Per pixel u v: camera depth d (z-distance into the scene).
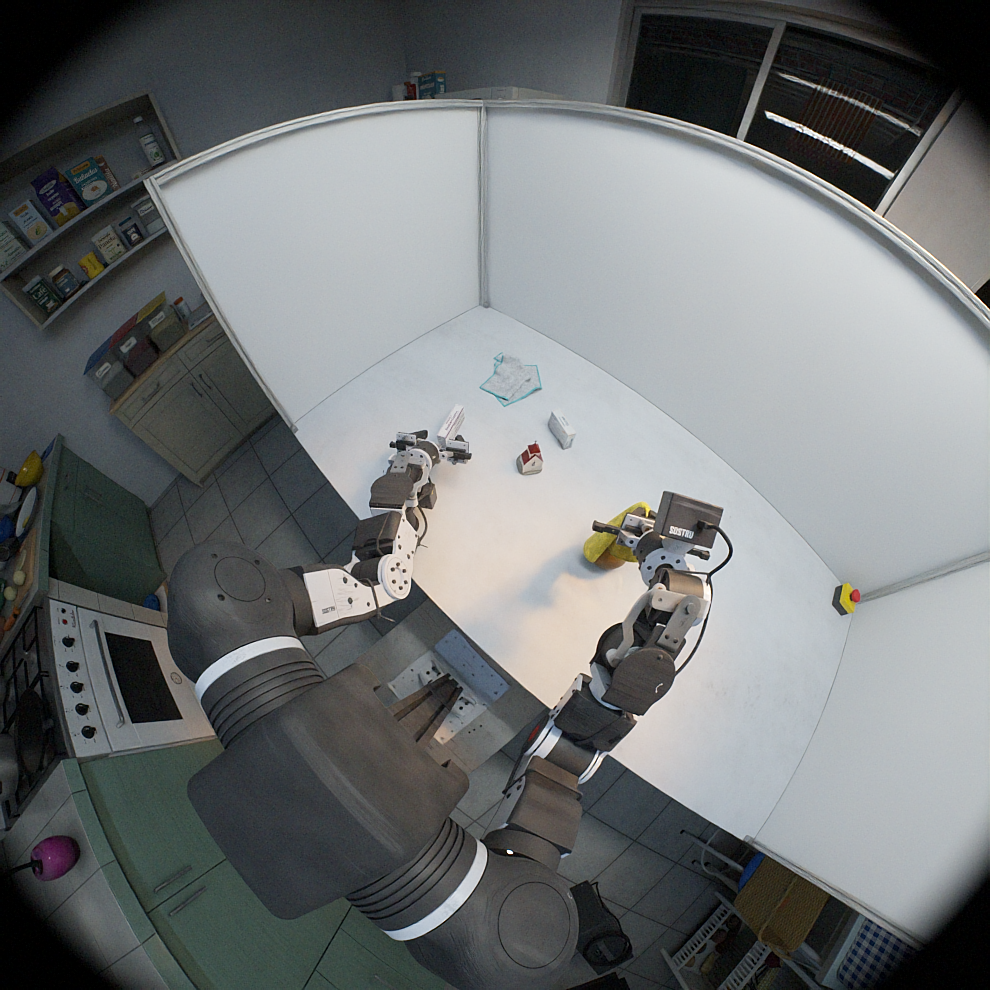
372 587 0.346
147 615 0.896
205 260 0.349
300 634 0.246
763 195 0.282
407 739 0.196
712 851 0.603
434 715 0.419
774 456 0.647
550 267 0.776
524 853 0.144
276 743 0.104
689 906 0.567
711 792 0.418
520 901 0.095
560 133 0.423
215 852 0.367
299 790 0.094
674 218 0.448
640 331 0.736
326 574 0.286
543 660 0.578
